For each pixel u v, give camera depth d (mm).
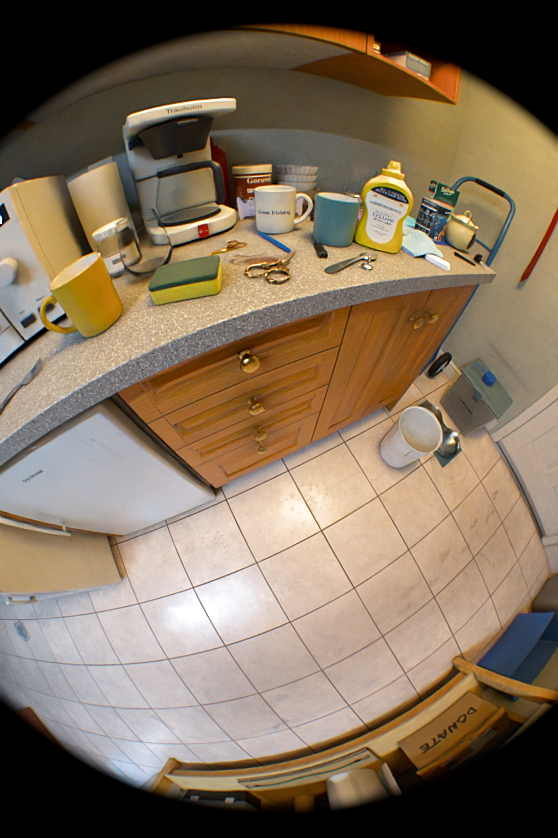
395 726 344
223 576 884
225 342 295
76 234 313
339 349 513
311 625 781
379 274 327
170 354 266
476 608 724
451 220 412
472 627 671
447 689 417
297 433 843
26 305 214
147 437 474
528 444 917
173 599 815
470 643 621
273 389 524
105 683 492
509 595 711
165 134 175
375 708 510
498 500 995
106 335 261
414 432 1089
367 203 301
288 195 320
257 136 374
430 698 422
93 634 648
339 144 447
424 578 852
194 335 262
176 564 894
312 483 1081
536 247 455
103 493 500
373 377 739
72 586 501
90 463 383
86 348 252
